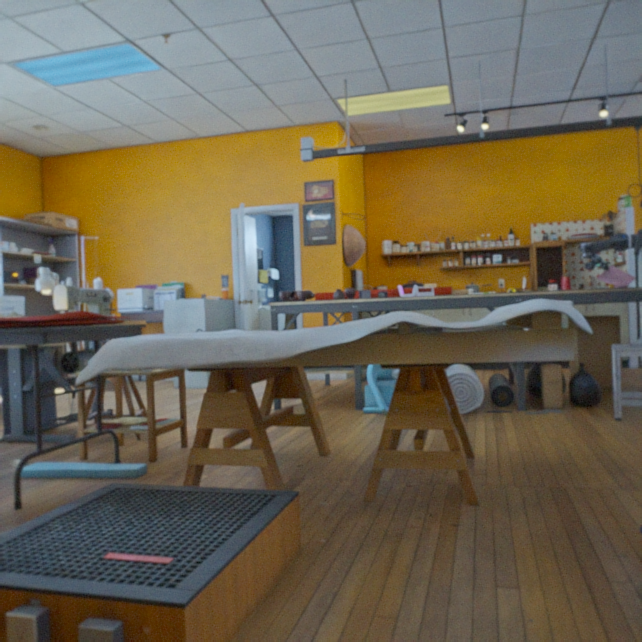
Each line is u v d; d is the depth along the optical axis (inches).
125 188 301.72
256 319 308.29
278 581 66.23
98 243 306.29
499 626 55.05
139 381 298.24
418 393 90.63
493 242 308.41
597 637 52.53
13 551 57.83
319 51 201.13
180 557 55.22
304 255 278.33
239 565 56.26
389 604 60.05
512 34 193.34
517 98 252.29
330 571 68.37
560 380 171.98
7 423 152.73
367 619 57.24
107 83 221.45
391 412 91.58
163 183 296.23
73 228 302.57
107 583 49.89
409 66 215.99
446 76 226.26
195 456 98.56
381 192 329.94
